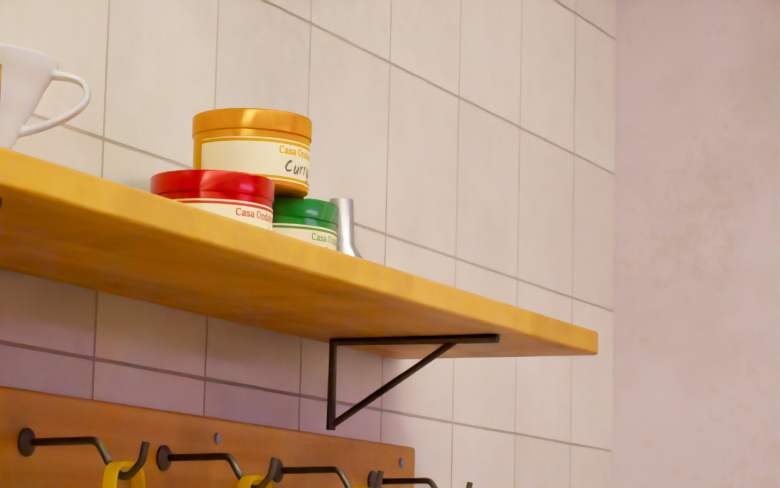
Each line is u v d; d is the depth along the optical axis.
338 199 1.792
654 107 2.505
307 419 1.831
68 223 1.256
